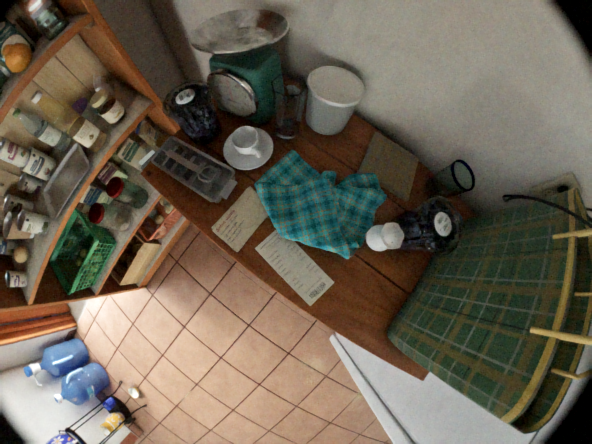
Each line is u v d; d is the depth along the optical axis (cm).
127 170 85.6
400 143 47.8
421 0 16.5
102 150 46.7
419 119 37.4
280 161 43.1
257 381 106.4
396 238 32.1
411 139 43.9
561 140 13.9
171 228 117.6
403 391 41.1
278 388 105.5
